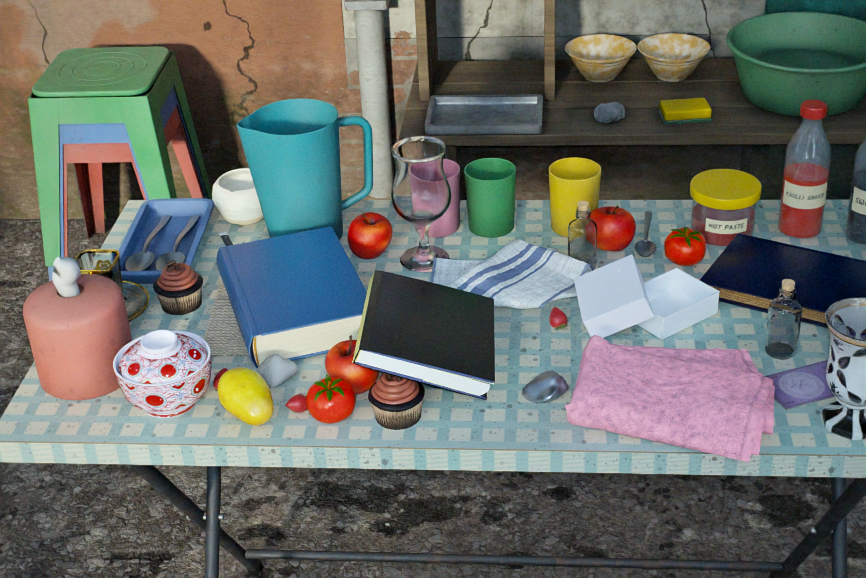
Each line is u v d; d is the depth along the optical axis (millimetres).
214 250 1901
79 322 1548
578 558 2192
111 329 1578
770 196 3412
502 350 1652
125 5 3203
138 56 3091
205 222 1923
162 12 3205
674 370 1543
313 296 1682
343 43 3209
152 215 1988
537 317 1713
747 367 1558
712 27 3116
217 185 1934
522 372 1610
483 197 1859
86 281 1608
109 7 3209
